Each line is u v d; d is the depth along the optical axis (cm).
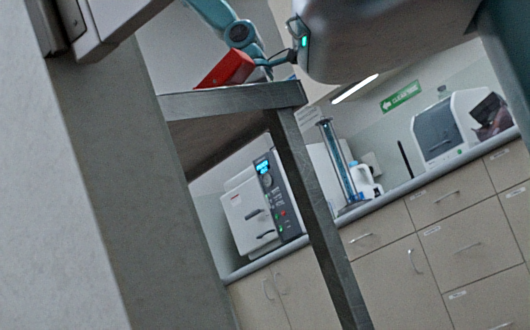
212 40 519.3
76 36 91.1
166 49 496.7
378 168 457.8
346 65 172.2
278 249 428.3
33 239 99.0
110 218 90.9
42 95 93.8
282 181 429.9
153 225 93.6
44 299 99.0
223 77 158.5
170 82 490.1
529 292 337.3
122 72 98.3
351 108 467.5
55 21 91.8
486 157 343.0
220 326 94.0
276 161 432.2
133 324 88.2
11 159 100.2
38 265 99.0
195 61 506.0
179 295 92.4
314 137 488.7
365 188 434.3
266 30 504.2
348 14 150.0
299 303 425.5
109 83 96.8
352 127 468.7
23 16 94.5
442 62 424.2
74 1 90.9
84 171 91.1
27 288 101.4
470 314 357.4
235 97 150.4
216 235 471.4
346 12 149.7
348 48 162.7
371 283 392.0
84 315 93.5
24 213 99.7
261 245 442.3
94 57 91.8
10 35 96.9
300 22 158.1
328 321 413.5
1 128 100.9
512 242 339.7
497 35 164.2
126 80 98.3
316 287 416.1
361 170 443.6
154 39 494.3
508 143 335.5
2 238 104.1
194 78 501.1
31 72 94.8
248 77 180.1
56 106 92.2
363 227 391.2
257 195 439.0
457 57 418.1
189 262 94.6
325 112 480.7
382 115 453.6
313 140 489.5
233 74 158.5
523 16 161.7
